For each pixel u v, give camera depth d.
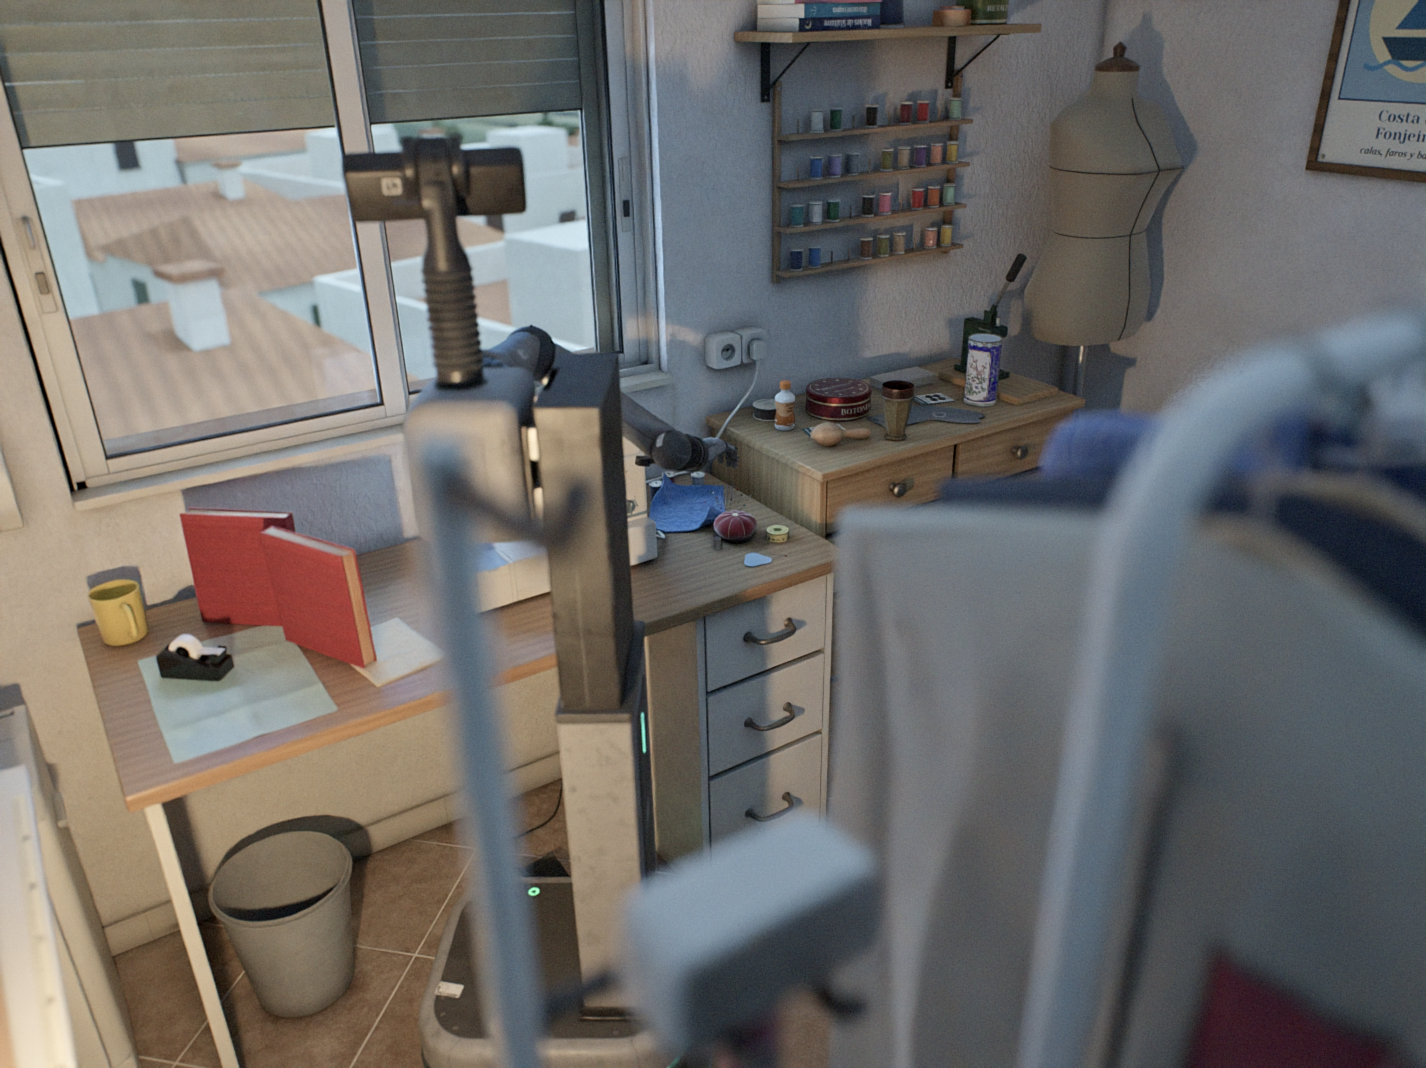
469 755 0.423
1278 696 0.436
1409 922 0.407
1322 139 2.472
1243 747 0.449
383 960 2.222
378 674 1.799
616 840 1.632
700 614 2.003
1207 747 0.460
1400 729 0.402
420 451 0.369
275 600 1.930
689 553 2.183
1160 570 0.396
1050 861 0.571
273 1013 2.098
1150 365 3.008
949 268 2.867
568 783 1.587
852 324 2.751
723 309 2.521
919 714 0.636
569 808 1.607
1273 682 0.438
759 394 2.667
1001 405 2.611
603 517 1.419
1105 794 0.438
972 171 2.791
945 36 2.595
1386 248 2.430
